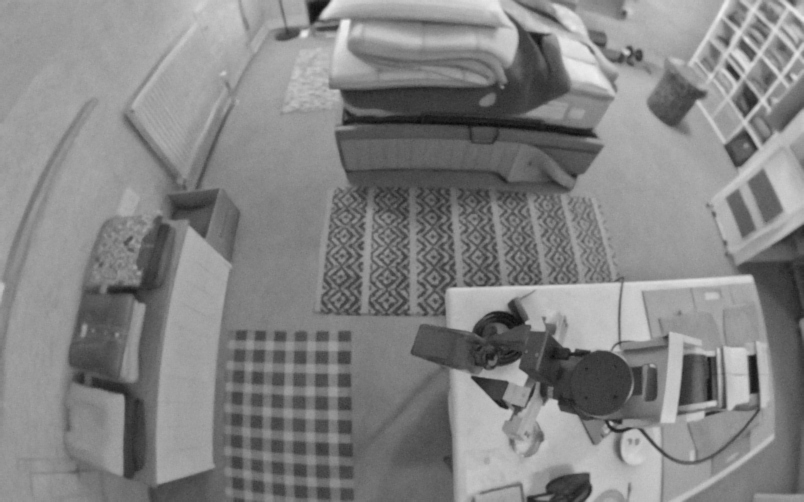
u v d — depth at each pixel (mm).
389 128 1427
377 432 1221
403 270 1497
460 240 1561
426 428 1228
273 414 1236
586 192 1700
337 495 1109
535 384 354
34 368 585
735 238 1521
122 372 730
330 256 1522
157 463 773
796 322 1323
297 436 1203
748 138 1738
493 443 560
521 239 1566
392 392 1287
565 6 1937
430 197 1658
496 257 1526
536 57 1110
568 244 1559
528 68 1146
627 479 507
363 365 1330
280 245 1547
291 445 1188
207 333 1245
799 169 842
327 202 1643
